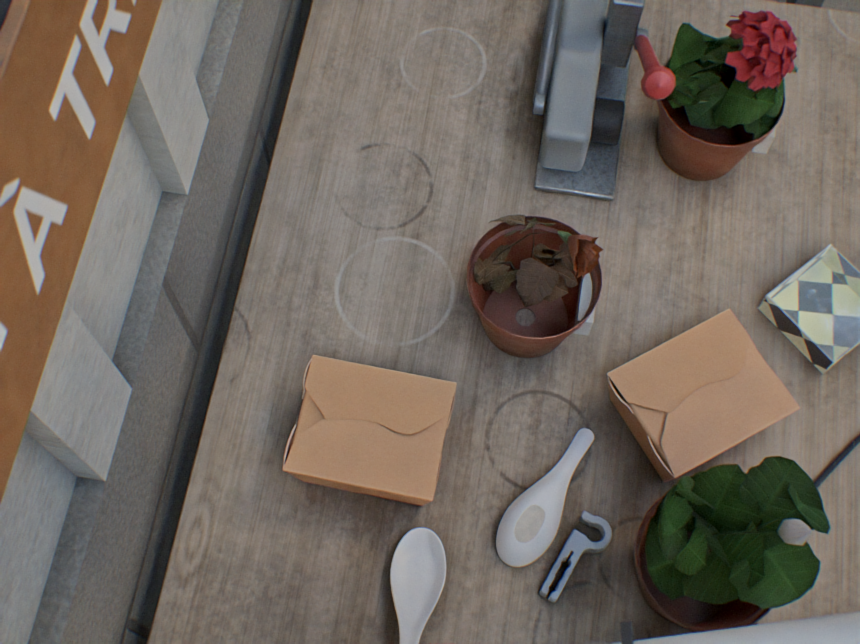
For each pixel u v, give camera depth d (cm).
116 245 84.2
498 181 111.7
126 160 83.5
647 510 98.8
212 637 94.5
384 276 107.6
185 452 105.3
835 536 97.9
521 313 106.1
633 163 112.5
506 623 95.0
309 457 93.8
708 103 103.6
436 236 109.3
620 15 106.0
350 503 99.0
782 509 78.9
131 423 87.5
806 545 78.2
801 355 104.5
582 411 102.3
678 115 114.5
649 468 100.2
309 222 109.9
